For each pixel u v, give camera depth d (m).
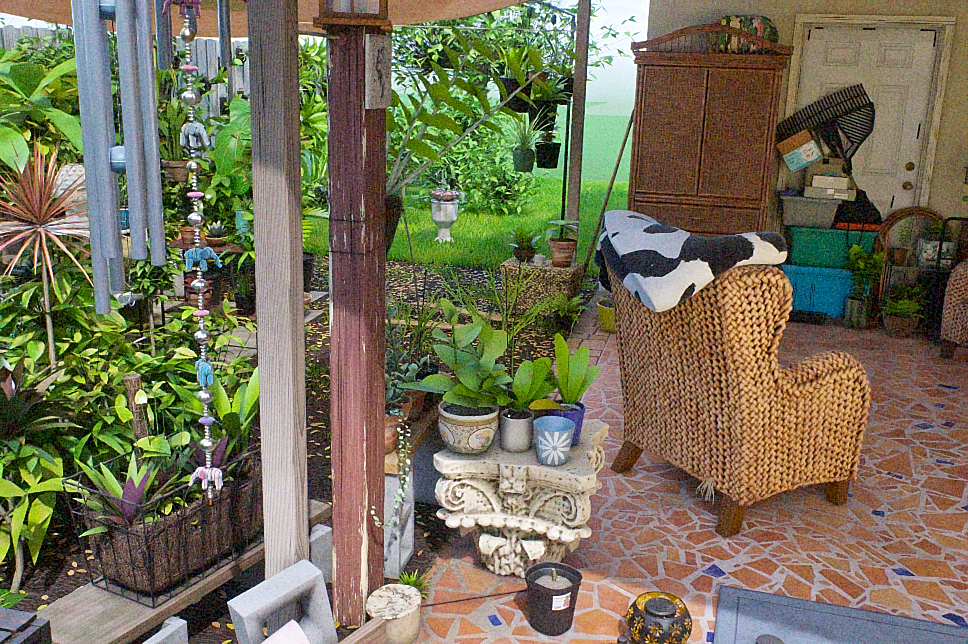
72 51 7.186
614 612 3.076
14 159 3.260
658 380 3.816
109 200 1.871
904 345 6.275
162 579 2.617
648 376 3.873
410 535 3.353
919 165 6.946
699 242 3.312
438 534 3.545
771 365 3.435
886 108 6.912
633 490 3.974
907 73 6.822
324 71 12.363
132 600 2.632
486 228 9.779
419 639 2.895
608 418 4.782
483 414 3.121
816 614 3.090
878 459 4.382
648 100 6.736
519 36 13.543
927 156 6.864
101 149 1.840
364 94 2.524
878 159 7.010
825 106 7.005
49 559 3.281
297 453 2.565
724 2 6.948
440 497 3.125
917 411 5.034
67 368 3.392
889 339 6.402
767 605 3.133
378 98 2.579
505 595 3.151
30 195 3.318
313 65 12.630
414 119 2.774
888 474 4.216
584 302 7.141
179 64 9.402
